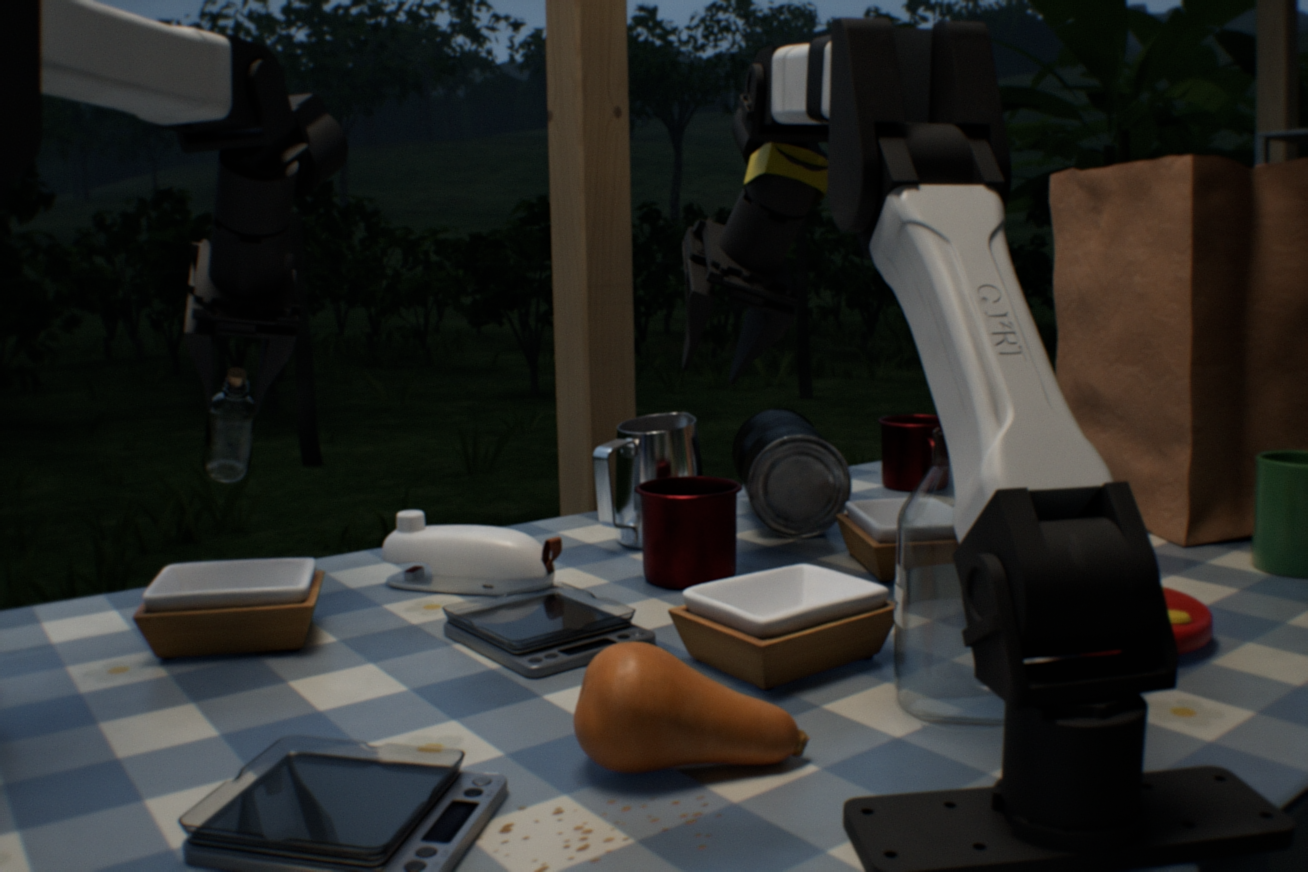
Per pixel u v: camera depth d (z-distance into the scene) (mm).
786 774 574
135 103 670
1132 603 473
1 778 567
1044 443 510
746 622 685
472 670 736
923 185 599
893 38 623
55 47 583
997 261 575
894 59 621
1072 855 461
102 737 624
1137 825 468
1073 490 500
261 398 883
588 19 1559
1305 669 686
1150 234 1012
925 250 579
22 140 546
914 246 586
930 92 663
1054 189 1178
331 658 761
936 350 571
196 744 617
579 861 491
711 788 560
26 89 546
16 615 859
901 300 612
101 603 893
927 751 595
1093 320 1122
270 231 810
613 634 779
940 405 570
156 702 679
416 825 506
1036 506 508
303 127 822
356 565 1007
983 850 469
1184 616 716
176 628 746
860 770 576
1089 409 1156
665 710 553
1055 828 468
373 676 726
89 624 837
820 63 732
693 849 500
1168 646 477
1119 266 1070
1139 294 1031
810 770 578
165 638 747
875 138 609
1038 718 468
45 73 579
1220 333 978
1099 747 458
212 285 836
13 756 595
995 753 589
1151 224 1007
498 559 896
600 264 1618
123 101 660
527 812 538
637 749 551
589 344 1621
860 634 720
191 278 860
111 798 548
